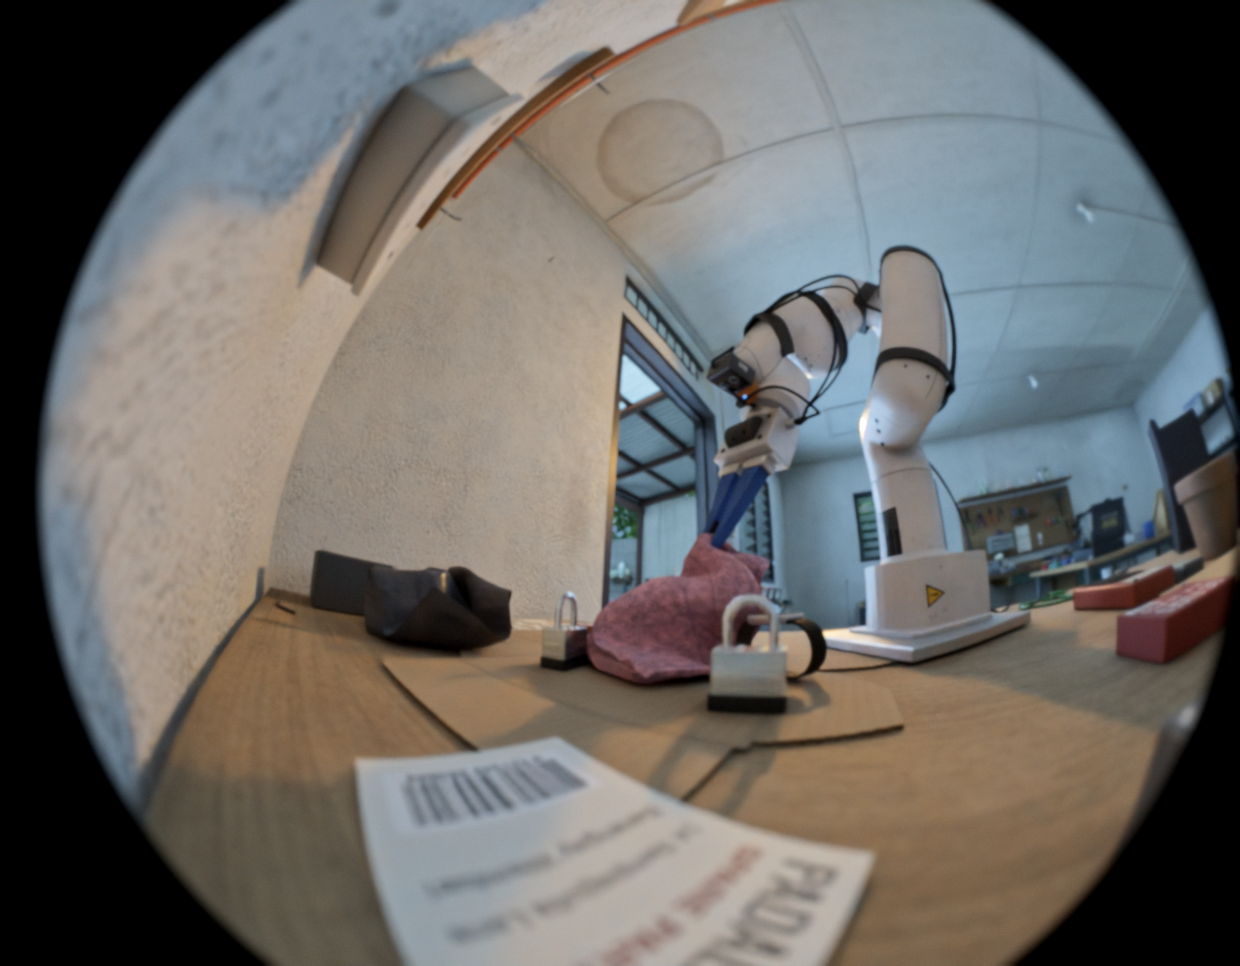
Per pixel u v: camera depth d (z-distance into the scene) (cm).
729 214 123.9
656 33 24.1
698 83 62.3
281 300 7.8
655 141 90.4
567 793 6.9
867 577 31.1
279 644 11.9
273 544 32.0
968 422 258.8
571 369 102.1
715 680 15.5
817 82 49.9
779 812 6.0
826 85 50.1
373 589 23.6
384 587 23.7
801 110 65.1
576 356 105.0
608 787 7.4
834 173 89.8
